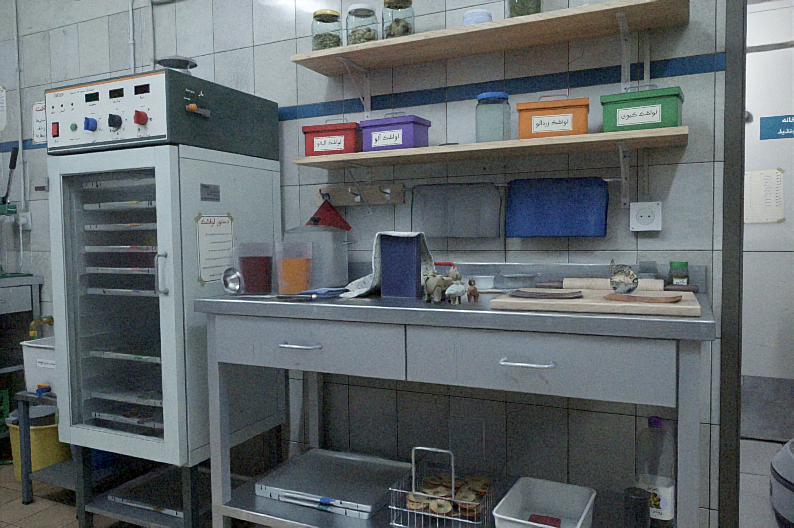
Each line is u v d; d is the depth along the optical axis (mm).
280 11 2301
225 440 1790
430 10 2043
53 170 2028
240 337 1700
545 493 1678
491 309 1406
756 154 2967
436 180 2065
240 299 1708
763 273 2980
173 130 1812
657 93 1583
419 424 2141
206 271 1941
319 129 2032
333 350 1570
